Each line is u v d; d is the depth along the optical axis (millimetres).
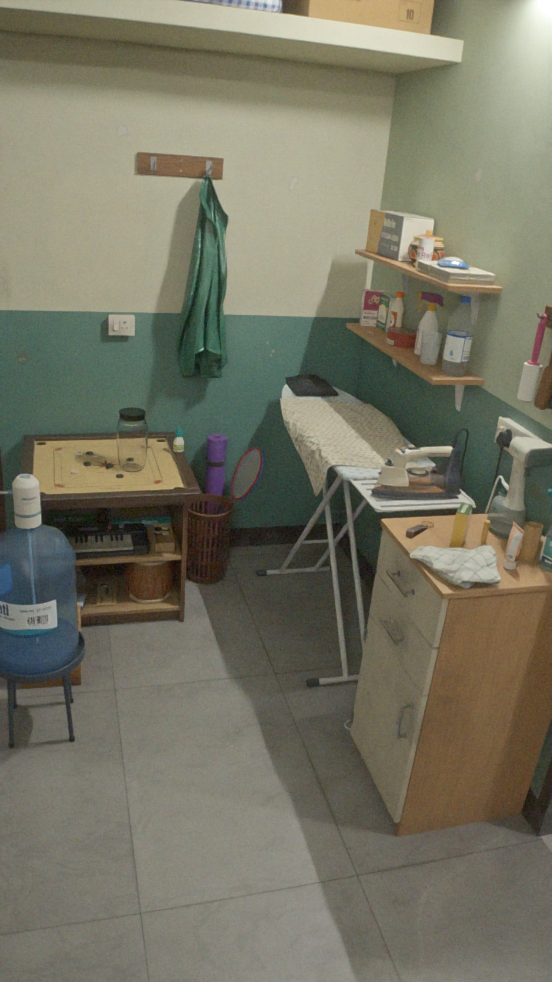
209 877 1992
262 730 2534
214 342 3065
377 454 2556
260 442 3506
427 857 2104
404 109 2911
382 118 3024
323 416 2883
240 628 3071
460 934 1887
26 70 2637
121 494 2717
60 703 2572
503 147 2265
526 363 2098
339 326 3362
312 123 2966
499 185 2297
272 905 1929
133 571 3003
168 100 2799
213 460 3358
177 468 3011
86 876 1961
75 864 1992
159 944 1803
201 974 1742
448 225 2619
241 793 2272
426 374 2429
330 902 1950
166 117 2823
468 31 2422
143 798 2223
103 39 2643
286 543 3765
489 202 2357
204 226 2919
